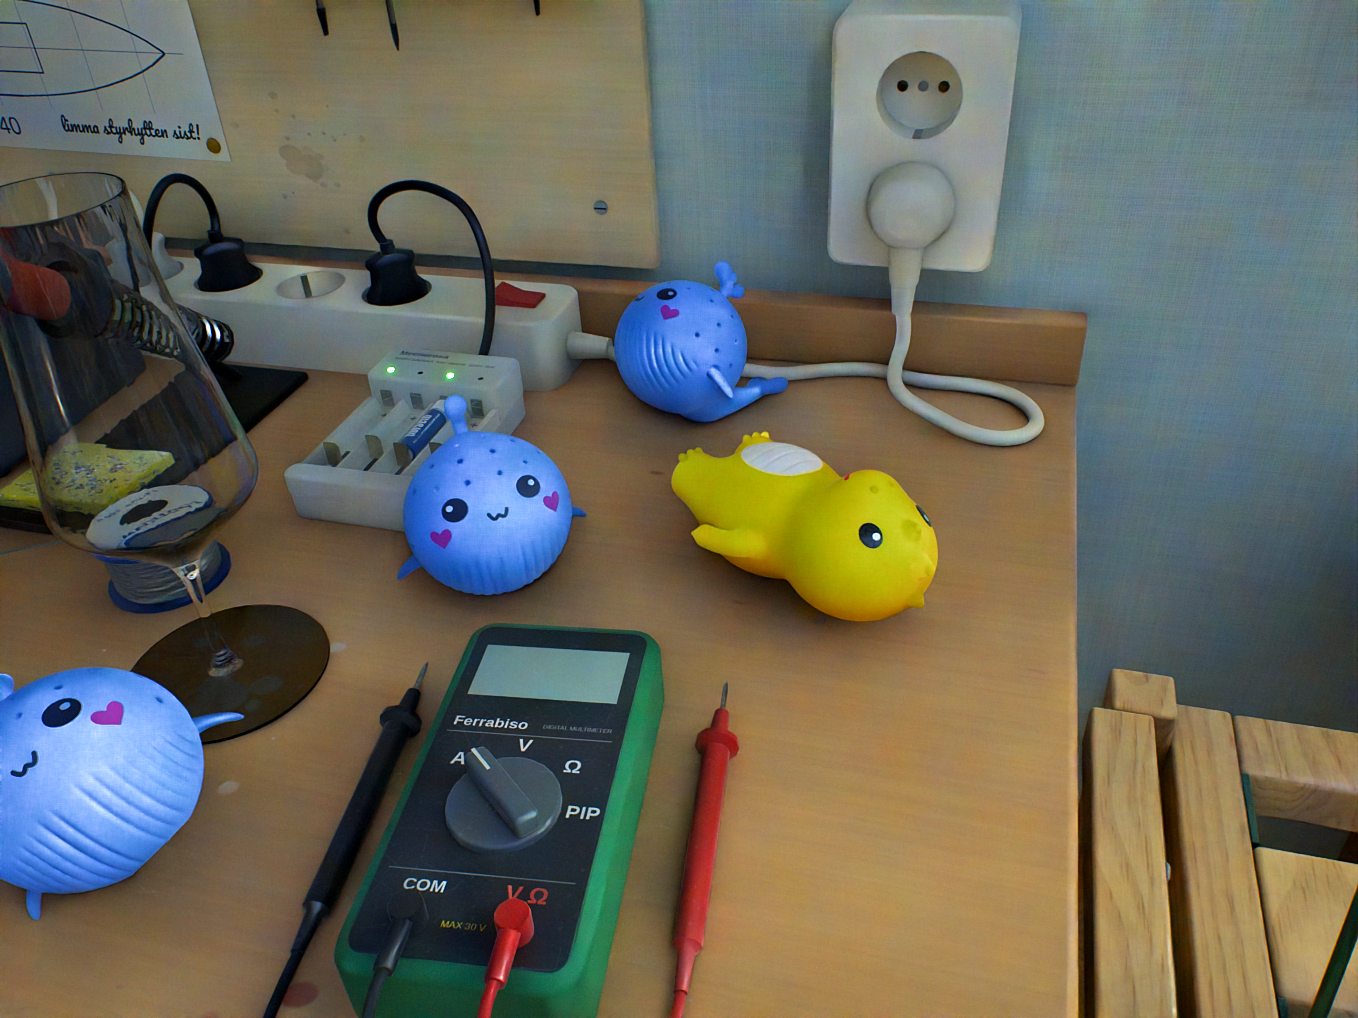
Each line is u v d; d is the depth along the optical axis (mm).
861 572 384
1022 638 412
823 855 337
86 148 675
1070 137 525
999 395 554
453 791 323
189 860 349
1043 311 558
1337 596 624
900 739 374
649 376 514
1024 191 545
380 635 433
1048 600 429
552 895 295
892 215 509
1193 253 540
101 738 305
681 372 509
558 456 535
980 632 416
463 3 558
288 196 655
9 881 307
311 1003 306
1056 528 466
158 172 671
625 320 522
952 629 418
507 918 280
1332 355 549
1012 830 341
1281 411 572
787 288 611
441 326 583
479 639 382
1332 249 521
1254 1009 309
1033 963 305
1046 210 547
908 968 305
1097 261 555
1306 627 641
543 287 604
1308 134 496
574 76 564
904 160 516
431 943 285
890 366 550
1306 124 494
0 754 299
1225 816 363
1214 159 513
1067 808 347
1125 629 678
